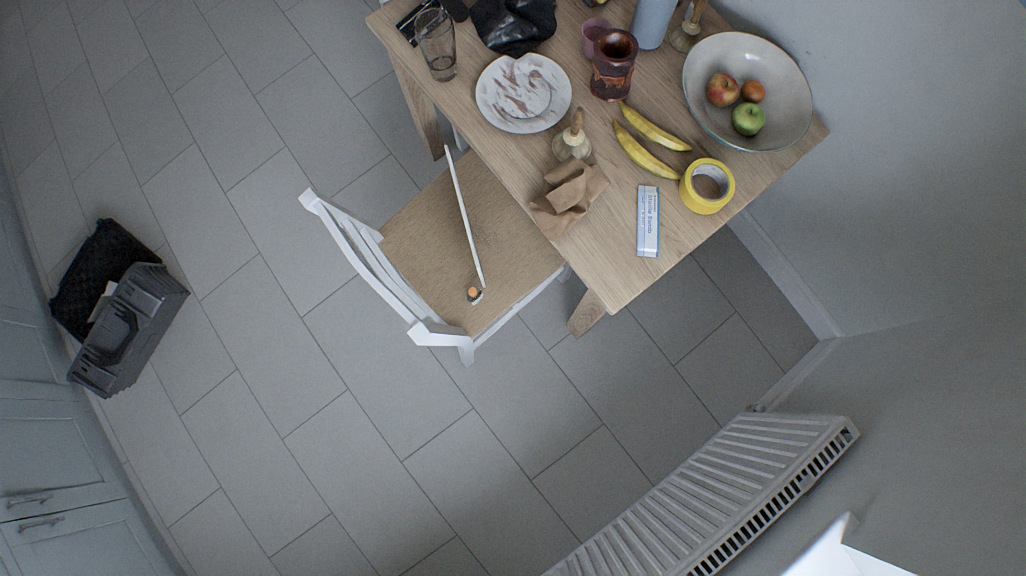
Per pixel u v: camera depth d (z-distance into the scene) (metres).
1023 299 0.884
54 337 1.728
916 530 0.644
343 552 1.649
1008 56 0.657
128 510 1.486
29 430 1.280
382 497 1.687
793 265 1.677
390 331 1.794
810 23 1.004
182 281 1.829
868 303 1.433
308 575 1.631
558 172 1.026
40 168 1.936
